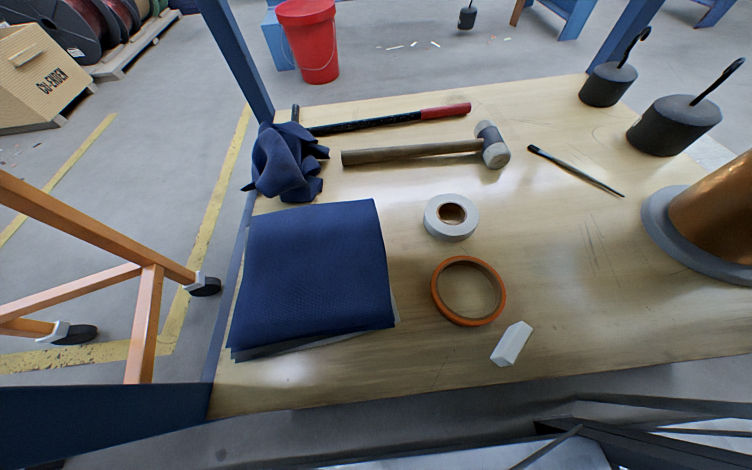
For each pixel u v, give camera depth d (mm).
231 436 478
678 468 255
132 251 432
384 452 450
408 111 529
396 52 1389
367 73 1273
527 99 523
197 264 700
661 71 1091
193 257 714
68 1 1289
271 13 1266
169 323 611
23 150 1094
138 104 1259
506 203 374
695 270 296
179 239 756
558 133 455
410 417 475
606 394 409
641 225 337
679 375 483
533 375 250
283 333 256
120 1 1578
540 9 1598
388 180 418
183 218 803
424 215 353
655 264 305
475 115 504
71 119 1220
